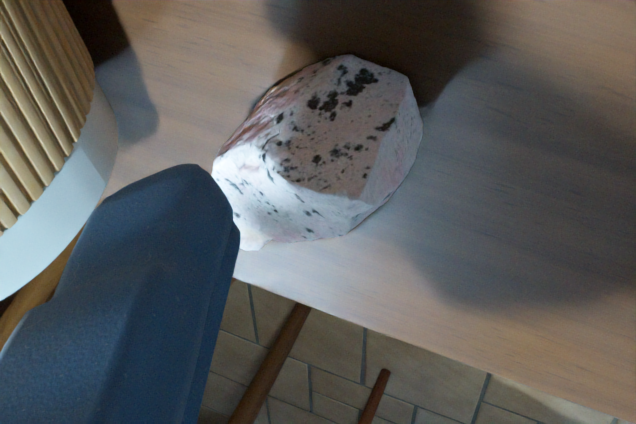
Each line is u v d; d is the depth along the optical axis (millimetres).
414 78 162
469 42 149
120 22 186
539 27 140
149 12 180
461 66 154
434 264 204
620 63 138
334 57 166
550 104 151
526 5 138
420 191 186
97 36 194
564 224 174
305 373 2070
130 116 213
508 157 166
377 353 1835
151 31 184
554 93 149
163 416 71
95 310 79
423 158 178
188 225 90
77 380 70
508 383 1697
